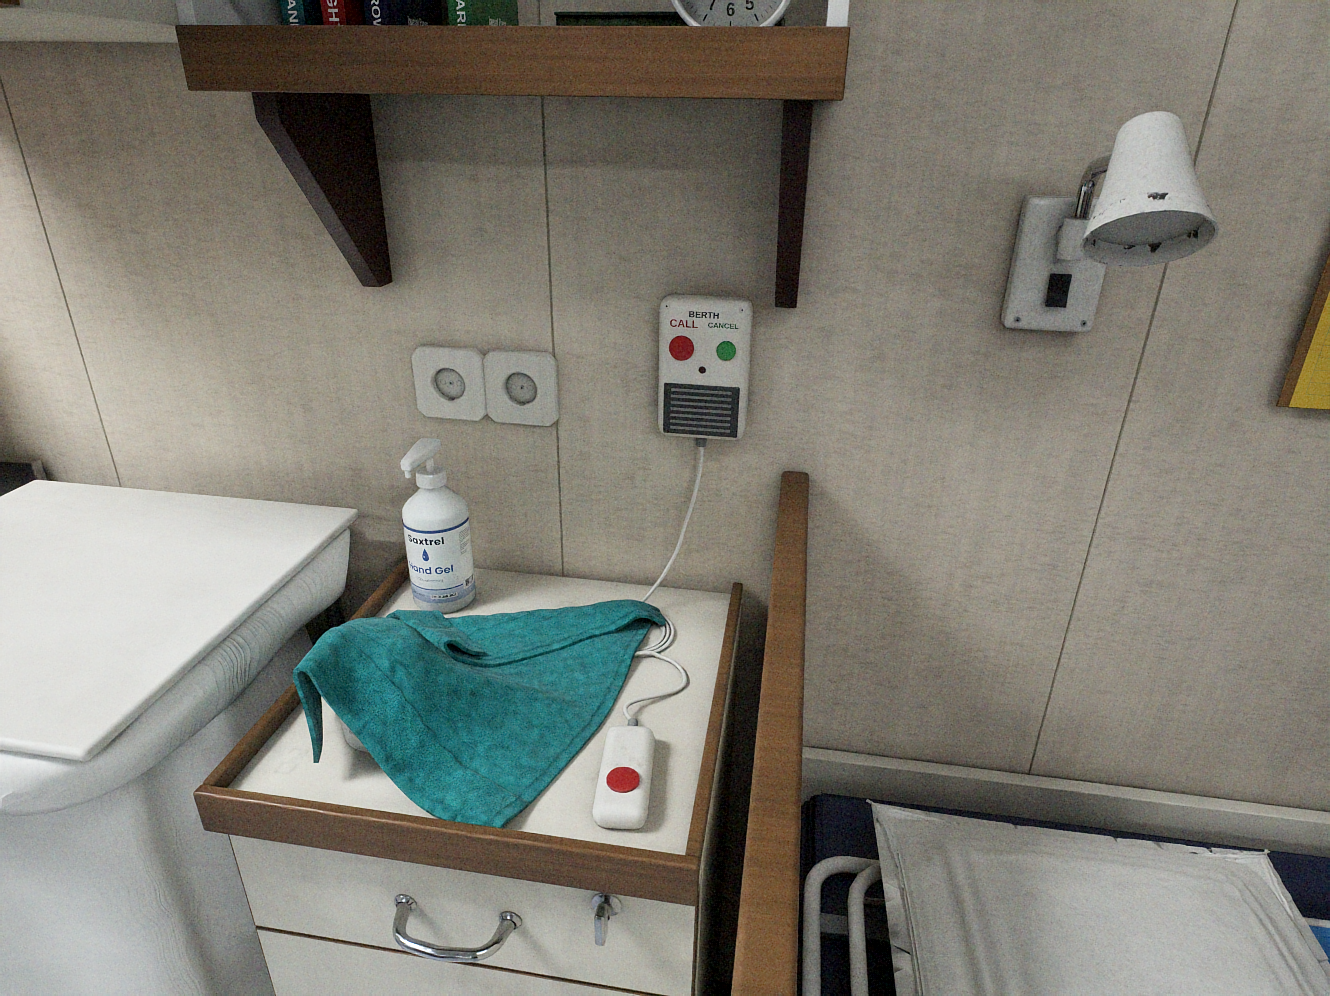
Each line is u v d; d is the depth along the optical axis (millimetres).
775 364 889
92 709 668
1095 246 621
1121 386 839
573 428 960
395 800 707
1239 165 742
